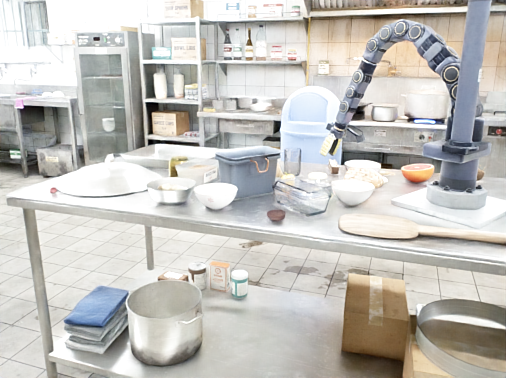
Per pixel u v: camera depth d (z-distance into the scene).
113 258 2.862
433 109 3.367
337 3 3.782
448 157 1.208
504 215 1.267
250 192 1.424
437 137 3.310
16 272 2.670
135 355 1.588
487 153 1.274
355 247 1.093
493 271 0.999
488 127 3.196
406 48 3.795
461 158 1.182
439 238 1.102
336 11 3.762
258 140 4.458
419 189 1.519
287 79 4.203
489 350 1.275
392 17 3.769
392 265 2.779
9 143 5.575
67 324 1.646
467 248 1.044
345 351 1.643
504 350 1.275
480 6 1.078
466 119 1.152
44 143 5.387
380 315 1.572
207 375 1.517
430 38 1.276
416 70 3.813
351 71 3.992
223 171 1.411
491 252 1.023
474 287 2.514
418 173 1.553
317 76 4.011
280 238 1.155
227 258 2.868
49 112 5.241
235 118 3.797
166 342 1.530
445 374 1.178
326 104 3.095
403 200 1.347
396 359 1.596
